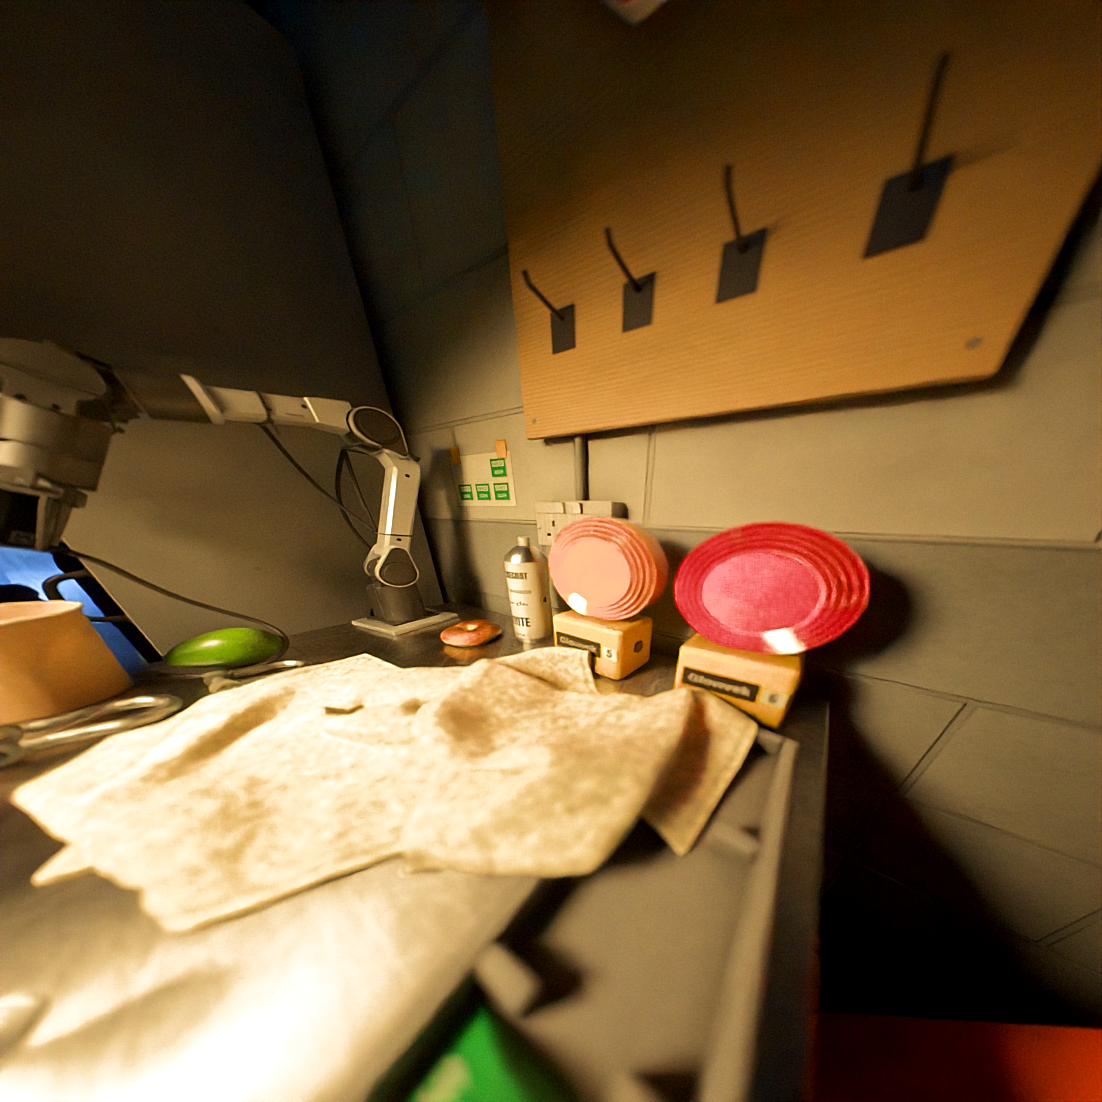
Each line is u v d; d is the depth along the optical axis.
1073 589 0.265
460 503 0.639
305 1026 0.133
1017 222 0.196
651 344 0.325
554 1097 0.112
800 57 0.212
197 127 0.374
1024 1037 0.241
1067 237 0.206
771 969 0.154
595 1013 0.135
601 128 0.278
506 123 0.312
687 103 0.246
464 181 0.385
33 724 0.286
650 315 0.313
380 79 0.387
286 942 0.159
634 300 0.315
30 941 0.156
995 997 0.464
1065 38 0.168
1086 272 0.207
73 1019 0.133
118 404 0.327
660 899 0.177
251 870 0.185
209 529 0.471
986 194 0.197
